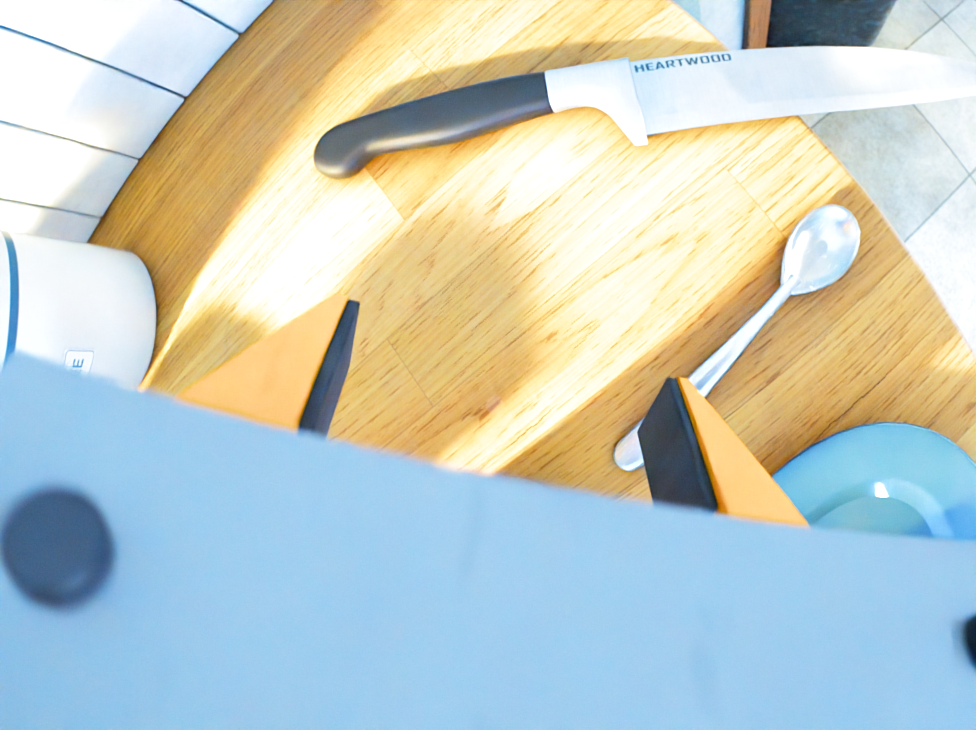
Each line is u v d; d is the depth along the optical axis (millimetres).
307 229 313
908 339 212
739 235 238
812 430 228
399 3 295
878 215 215
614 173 257
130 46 279
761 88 226
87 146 321
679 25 243
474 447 281
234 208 333
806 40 952
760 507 72
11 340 243
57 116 278
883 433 204
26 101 247
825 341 226
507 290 274
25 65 225
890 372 215
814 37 932
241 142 333
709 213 243
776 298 225
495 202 276
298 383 68
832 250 221
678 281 248
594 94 245
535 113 258
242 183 331
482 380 279
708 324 244
